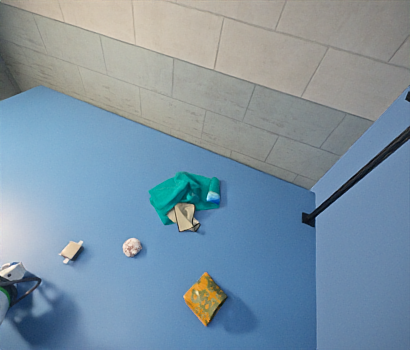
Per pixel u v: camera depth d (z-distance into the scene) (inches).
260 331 25.65
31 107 46.99
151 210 34.43
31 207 31.45
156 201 34.45
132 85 49.00
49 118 45.50
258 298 28.12
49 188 34.08
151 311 25.21
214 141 52.02
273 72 36.46
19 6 45.06
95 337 22.81
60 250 28.10
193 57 39.53
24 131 41.69
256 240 33.88
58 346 21.87
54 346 21.82
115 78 49.33
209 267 29.80
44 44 49.76
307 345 25.48
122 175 38.31
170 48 39.88
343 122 38.12
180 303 26.26
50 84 58.70
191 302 25.76
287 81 36.67
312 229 37.14
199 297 25.76
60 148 40.24
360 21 28.32
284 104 39.62
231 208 37.33
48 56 51.89
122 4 37.46
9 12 47.00
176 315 25.35
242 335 25.08
